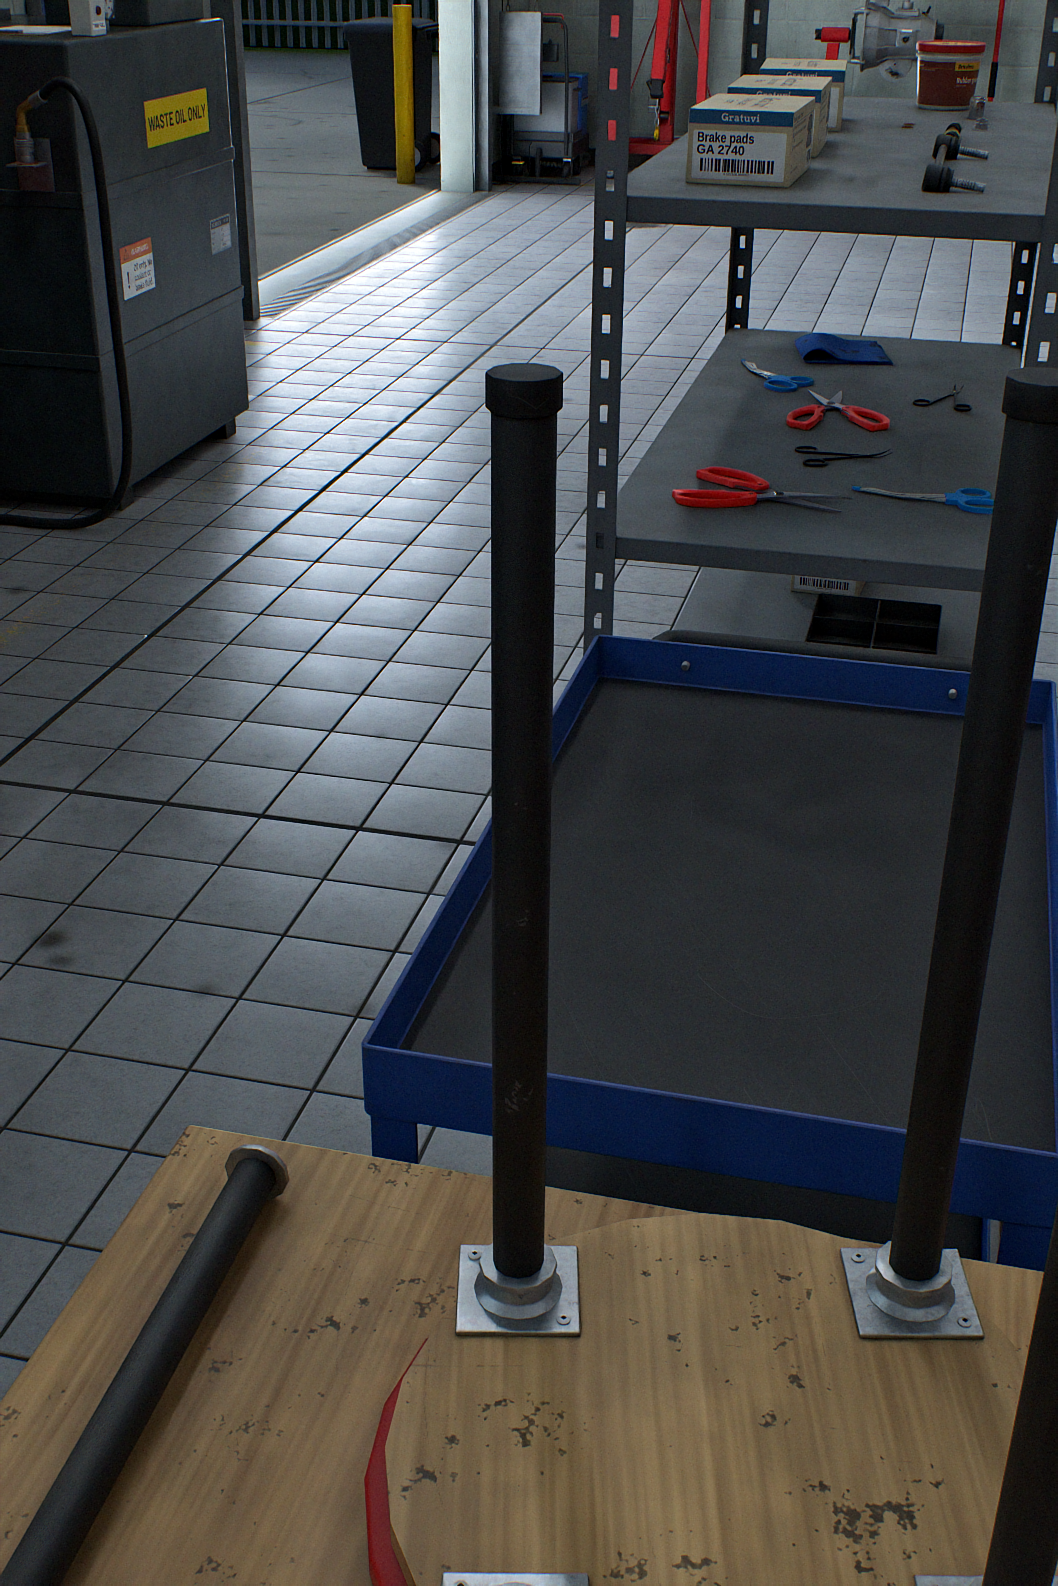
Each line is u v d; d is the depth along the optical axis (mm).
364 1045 1113
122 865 3117
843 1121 1047
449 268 8161
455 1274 928
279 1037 2651
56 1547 743
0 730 3616
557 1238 954
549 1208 976
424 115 11058
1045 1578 642
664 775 1557
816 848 1439
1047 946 1306
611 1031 1204
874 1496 740
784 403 2541
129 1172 2368
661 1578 703
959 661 1715
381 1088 1124
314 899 3017
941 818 1488
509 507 649
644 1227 889
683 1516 730
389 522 4836
